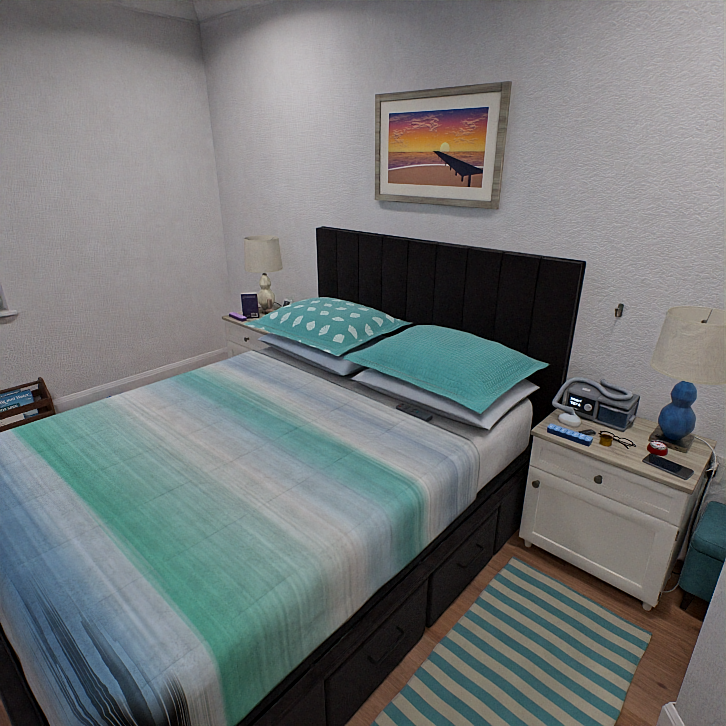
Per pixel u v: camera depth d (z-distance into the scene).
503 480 2.186
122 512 1.558
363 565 1.504
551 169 2.119
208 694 1.142
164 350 3.820
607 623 1.911
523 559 2.212
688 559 1.890
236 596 1.264
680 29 1.714
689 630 1.896
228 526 1.498
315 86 2.866
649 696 1.668
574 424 2.054
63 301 3.217
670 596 2.038
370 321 2.611
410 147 2.529
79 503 1.599
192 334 3.961
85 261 3.251
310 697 1.367
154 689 1.062
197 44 3.424
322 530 1.482
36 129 2.888
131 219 3.394
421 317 2.712
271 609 1.258
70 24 2.884
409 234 2.715
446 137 2.380
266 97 3.164
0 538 1.462
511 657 1.783
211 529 1.486
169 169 3.496
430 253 2.560
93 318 3.378
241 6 3.060
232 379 2.469
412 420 2.082
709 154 1.754
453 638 1.846
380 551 1.558
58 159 3.001
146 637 1.160
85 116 3.048
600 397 2.055
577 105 1.985
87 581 1.310
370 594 1.570
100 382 3.524
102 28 3.001
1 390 2.987
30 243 3.006
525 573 2.130
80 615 1.216
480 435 2.011
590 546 2.028
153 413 2.146
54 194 3.031
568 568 2.167
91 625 1.190
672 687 1.697
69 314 3.263
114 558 1.383
